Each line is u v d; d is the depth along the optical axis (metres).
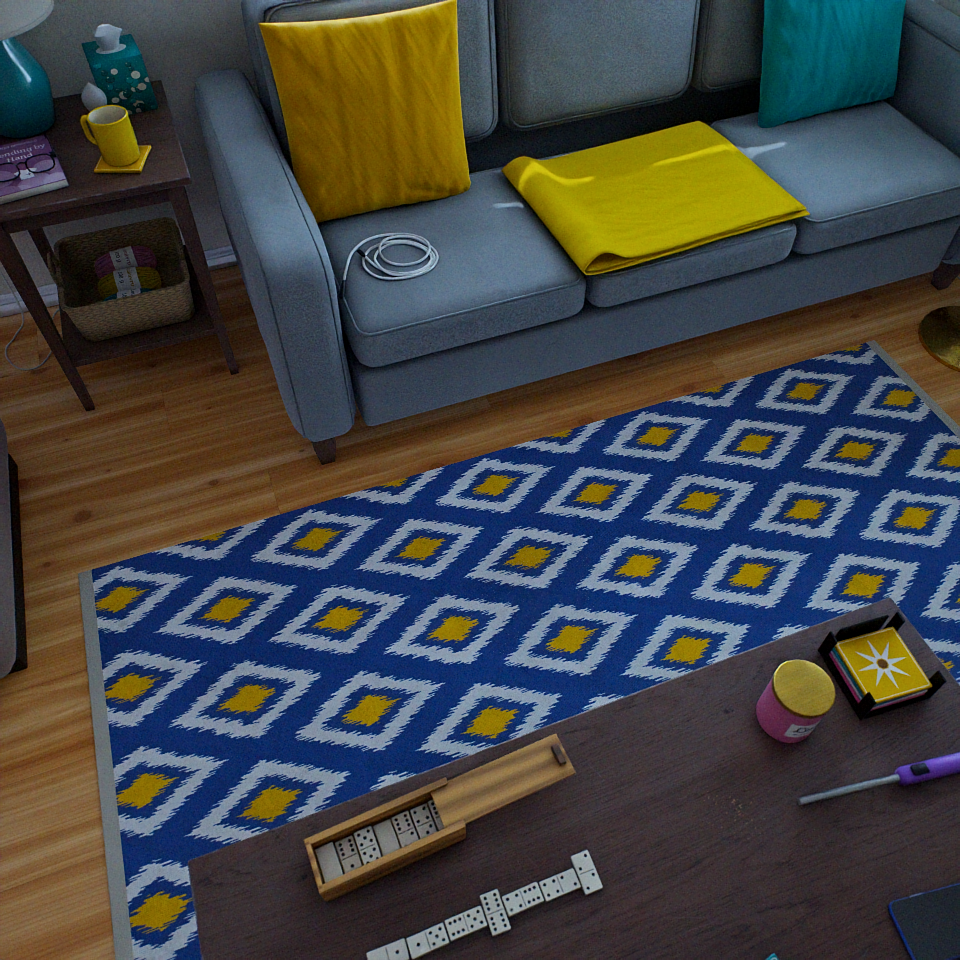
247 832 1.541
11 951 1.428
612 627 1.800
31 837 1.542
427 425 2.166
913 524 1.966
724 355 2.325
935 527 1.960
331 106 1.811
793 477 2.053
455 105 1.922
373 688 1.714
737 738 1.194
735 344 2.353
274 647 1.772
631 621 1.809
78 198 1.756
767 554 1.914
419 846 1.055
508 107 2.117
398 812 1.116
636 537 1.944
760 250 1.993
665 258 1.925
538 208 1.969
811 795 1.129
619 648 1.769
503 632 1.793
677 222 1.951
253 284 1.671
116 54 1.881
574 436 2.136
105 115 1.794
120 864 1.508
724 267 1.992
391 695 1.705
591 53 2.077
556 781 1.109
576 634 1.790
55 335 1.997
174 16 2.022
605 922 1.049
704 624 1.804
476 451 2.112
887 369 2.283
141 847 1.526
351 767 1.615
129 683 1.722
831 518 1.976
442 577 1.877
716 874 1.083
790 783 1.155
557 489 2.031
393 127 1.872
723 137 2.194
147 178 1.800
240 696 1.704
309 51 1.753
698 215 1.968
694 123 2.228
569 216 1.910
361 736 1.652
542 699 1.699
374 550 1.922
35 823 1.557
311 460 2.094
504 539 1.941
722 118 2.553
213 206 2.413
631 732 1.199
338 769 1.612
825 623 1.307
